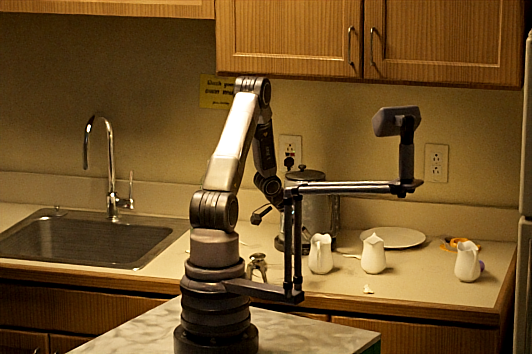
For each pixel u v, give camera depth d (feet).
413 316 11.496
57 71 14.119
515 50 11.613
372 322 11.670
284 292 9.953
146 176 14.120
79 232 13.932
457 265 11.955
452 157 13.149
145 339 10.851
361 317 11.710
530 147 10.718
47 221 13.998
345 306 11.650
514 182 13.034
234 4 12.242
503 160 13.013
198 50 13.623
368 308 11.595
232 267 10.311
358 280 12.047
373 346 10.878
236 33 12.312
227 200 10.218
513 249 12.891
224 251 10.268
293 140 13.549
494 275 12.156
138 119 13.990
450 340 11.509
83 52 13.984
